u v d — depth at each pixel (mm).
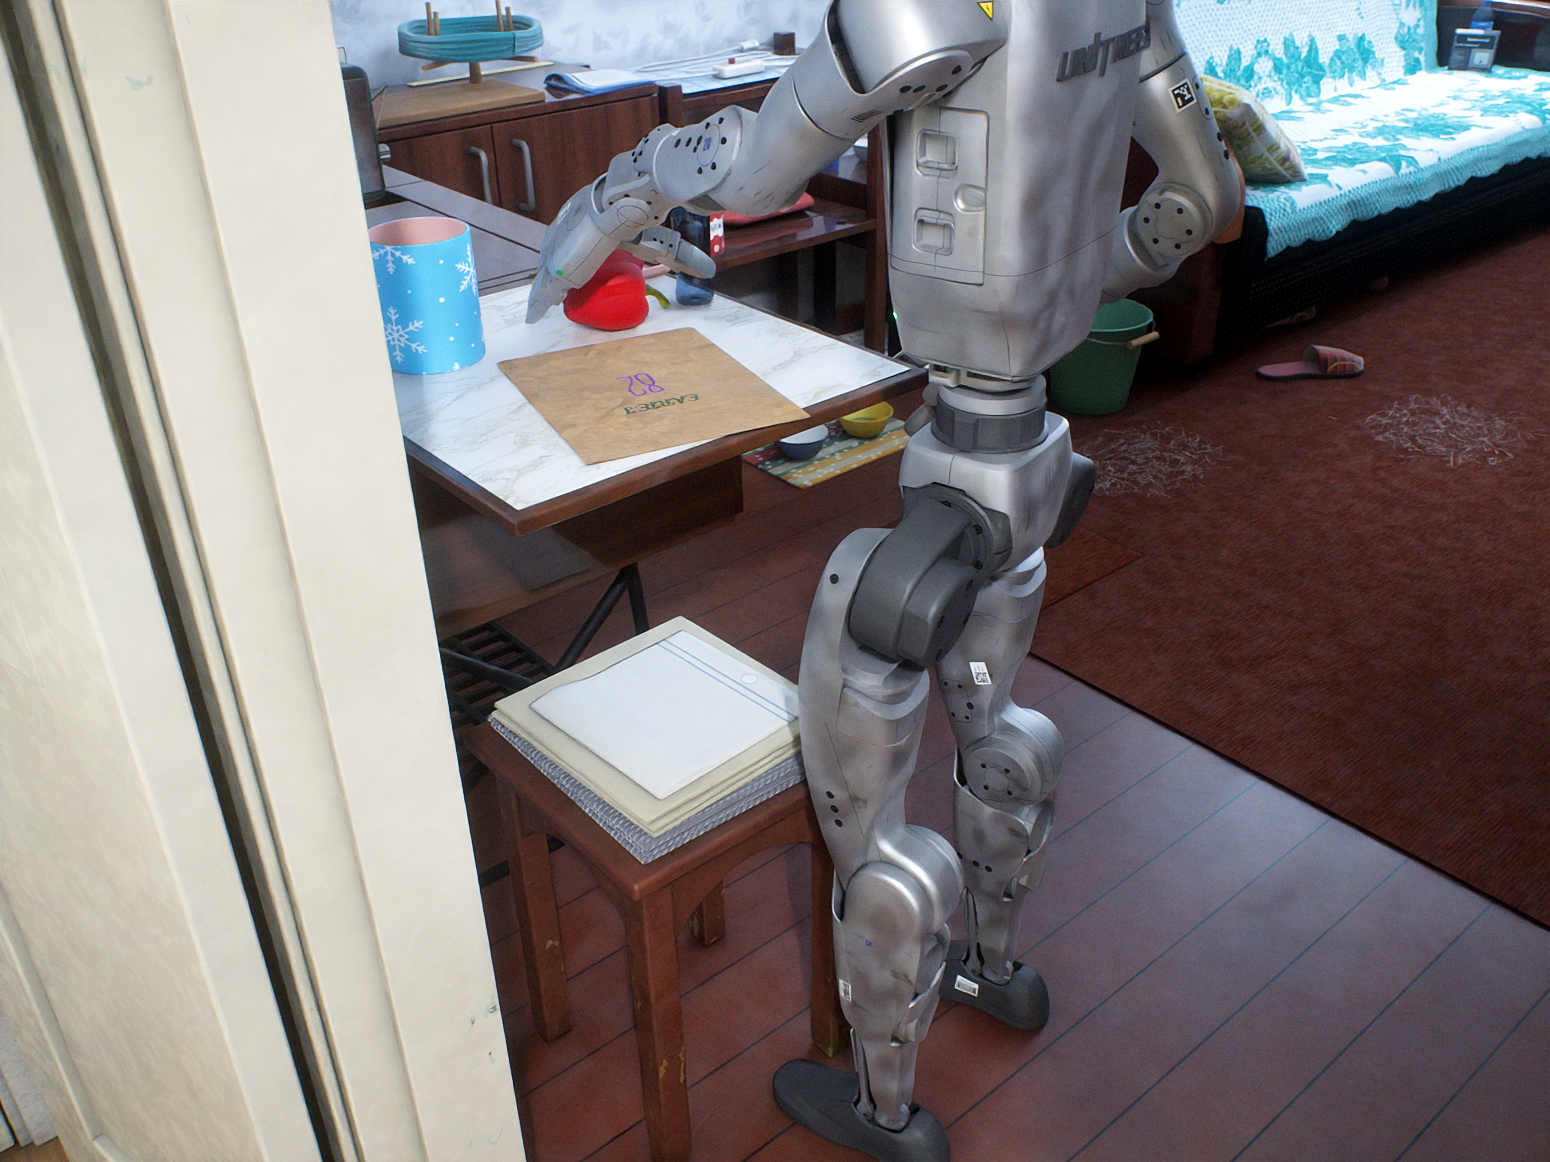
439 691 875
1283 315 3271
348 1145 1010
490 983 1008
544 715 1310
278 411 733
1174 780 1929
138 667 747
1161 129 1071
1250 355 3327
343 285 729
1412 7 4239
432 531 1296
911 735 1157
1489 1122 1431
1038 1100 1467
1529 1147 1403
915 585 1049
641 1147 1426
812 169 950
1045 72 882
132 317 689
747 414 1165
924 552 1060
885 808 1204
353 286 733
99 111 633
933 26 832
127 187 653
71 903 1018
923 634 1051
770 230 2922
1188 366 3192
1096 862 1787
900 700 1135
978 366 1024
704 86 2608
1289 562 2443
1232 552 2479
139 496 778
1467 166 3384
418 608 840
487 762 1327
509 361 1281
